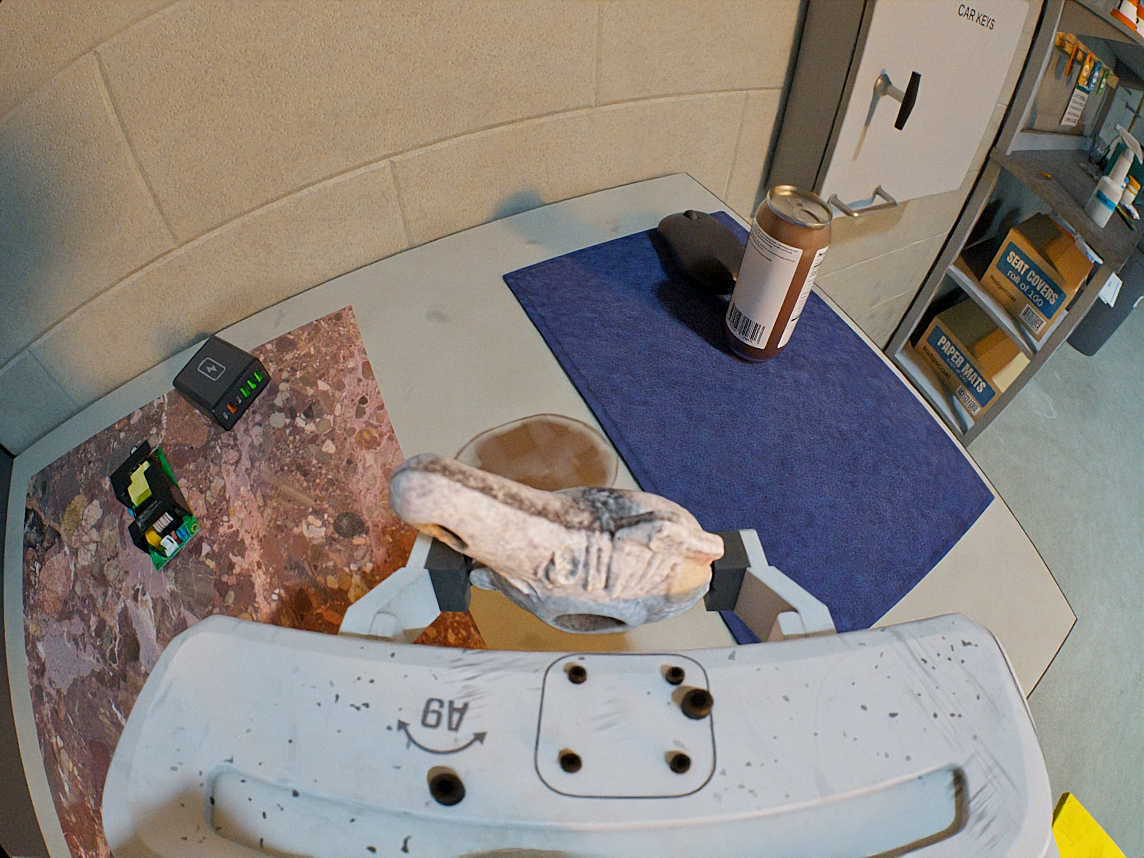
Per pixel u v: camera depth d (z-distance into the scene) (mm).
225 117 286
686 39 423
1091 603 1097
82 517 301
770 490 335
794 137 561
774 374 389
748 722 83
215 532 307
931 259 1168
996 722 71
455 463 105
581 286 437
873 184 605
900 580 297
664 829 69
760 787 72
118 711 223
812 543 314
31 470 322
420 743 80
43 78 155
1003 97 721
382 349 401
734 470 343
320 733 79
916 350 1476
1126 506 1288
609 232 486
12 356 277
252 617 277
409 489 99
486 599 297
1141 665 922
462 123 404
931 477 340
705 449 351
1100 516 1274
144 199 289
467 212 484
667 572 116
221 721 77
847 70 438
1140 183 856
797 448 353
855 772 71
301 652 95
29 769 168
